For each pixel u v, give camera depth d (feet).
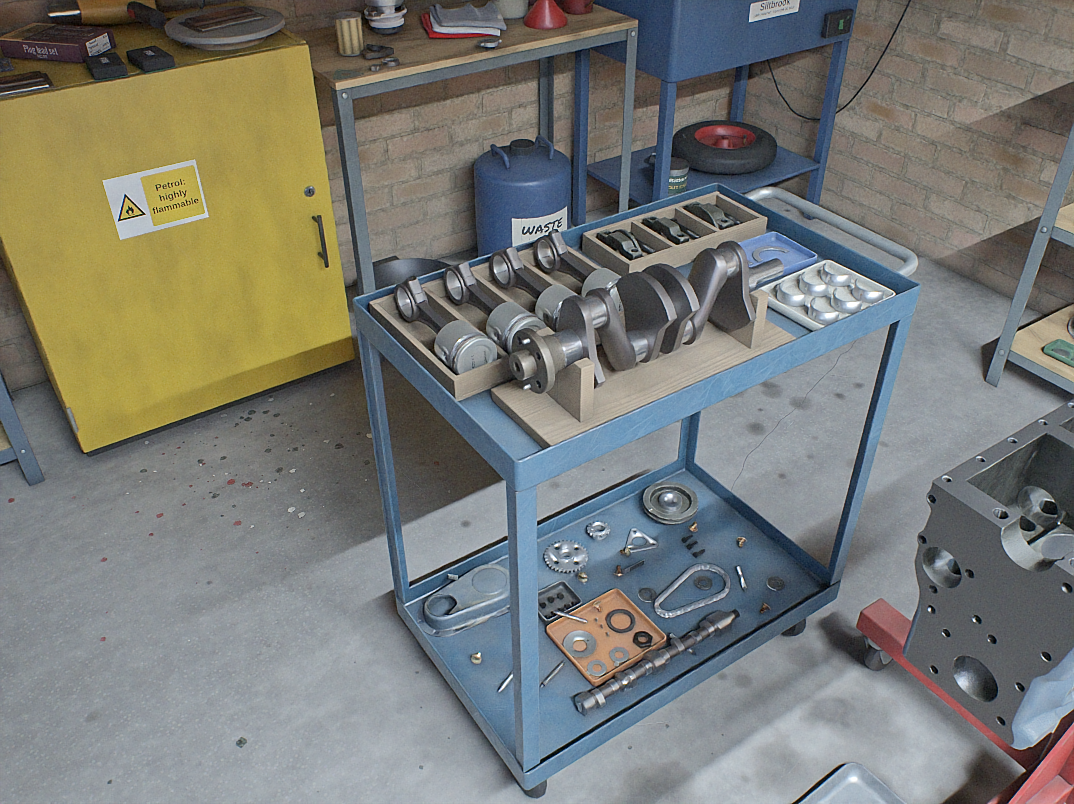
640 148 11.339
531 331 3.716
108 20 7.268
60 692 5.988
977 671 3.008
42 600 6.594
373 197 9.638
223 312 7.690
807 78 10.922
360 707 5.882
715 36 8.850
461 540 7.025
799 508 7.269
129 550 6.970
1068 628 2.601
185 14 7.158
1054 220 7.504
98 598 6.605
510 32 8.282
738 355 4.275
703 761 5.569
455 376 4.065
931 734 5.700
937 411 8.221
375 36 8.219
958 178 9.743
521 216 9.257
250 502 7.371
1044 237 7.622
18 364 8.469
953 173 9.771
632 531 6.419
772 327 4.458
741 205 5.382
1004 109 9.076
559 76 10.168
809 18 9.421
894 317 4.632
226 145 7.019
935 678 3.107
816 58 10.710
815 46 9.672
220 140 6.975
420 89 9.324
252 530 7.126
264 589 6.658
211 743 5.690
